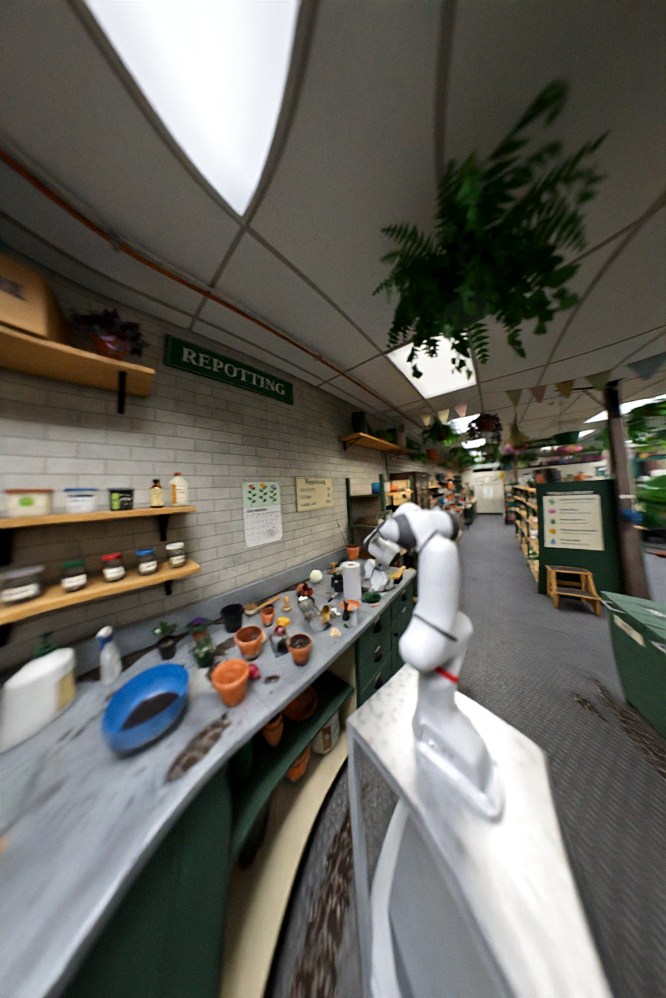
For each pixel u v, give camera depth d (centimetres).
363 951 55.7
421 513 60.4
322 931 65.5
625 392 220.4
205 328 118.0
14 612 51.3
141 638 88.2
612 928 70.1
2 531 60.7
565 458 652.6
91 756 48.4
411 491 264.8
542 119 52.4
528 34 45.4
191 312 104.6
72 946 32.8
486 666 151.4
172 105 46.1
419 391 222.0
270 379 161.4
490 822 37.6
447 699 47.6
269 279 91.2
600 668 136.0
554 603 210.4
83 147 51.5
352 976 62.5
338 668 114.2
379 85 45.5
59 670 58.0
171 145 49.6
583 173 41.3
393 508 267.7
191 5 40.4
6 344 55.2
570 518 222.3
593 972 31.3
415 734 51.1
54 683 56.9
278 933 61.8
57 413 73.7
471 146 53.2
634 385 204.0
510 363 164.7
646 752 100.6
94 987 36.0
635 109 55.4
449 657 48.4
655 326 124.4
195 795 44.4
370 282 95.4
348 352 154.3
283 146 50.4
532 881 34.2
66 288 76.2
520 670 141.4
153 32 41.9
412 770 44.1
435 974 50.7
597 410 280.3
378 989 53.7
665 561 290.7
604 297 99.9
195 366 118.6
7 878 38.2
